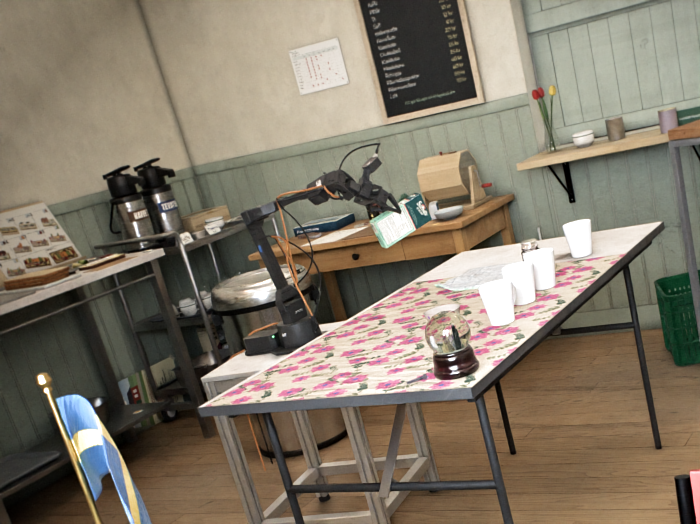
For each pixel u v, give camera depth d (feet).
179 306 16.613
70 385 16.040
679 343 13.899
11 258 14.914
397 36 15.955
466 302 9.473
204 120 18.157
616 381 13.998
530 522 10.436
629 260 10.243
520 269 8.687
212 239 16.413
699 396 12.721
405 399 7.220
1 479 13.932
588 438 12.249
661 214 15.250
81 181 16.481
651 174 15.092
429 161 15.739
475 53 15.558
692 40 14.650
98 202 16.710
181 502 13.475
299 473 13.466
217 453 15.127
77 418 3.807
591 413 13.038
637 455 11.426
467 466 12.303
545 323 8.080
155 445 16.280
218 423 10.544
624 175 15.267
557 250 10.833
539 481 11.370
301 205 17.959
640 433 12.019
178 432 16.686
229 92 17.712
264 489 13.201
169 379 17.698
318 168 17.511
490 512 10.893
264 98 17.456
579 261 10.020
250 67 17.344
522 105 15.517
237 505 12.882
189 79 17.964
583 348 15.855
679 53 14.787
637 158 15.089
